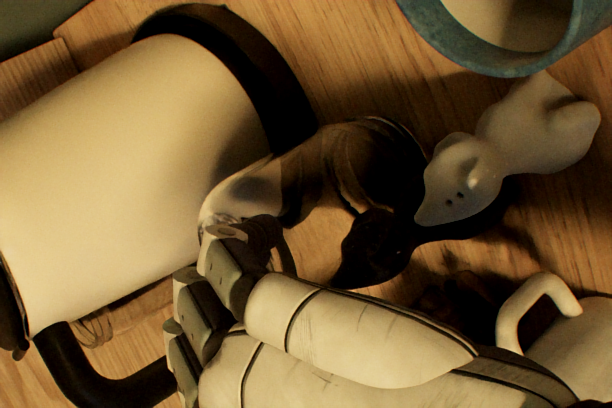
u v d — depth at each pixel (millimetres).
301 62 454
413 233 358
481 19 278
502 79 352
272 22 453
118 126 428
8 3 758
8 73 623
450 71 374
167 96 441
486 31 274
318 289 199
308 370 197
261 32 465
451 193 286
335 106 454
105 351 689
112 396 447
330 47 429
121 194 425
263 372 202
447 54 262
